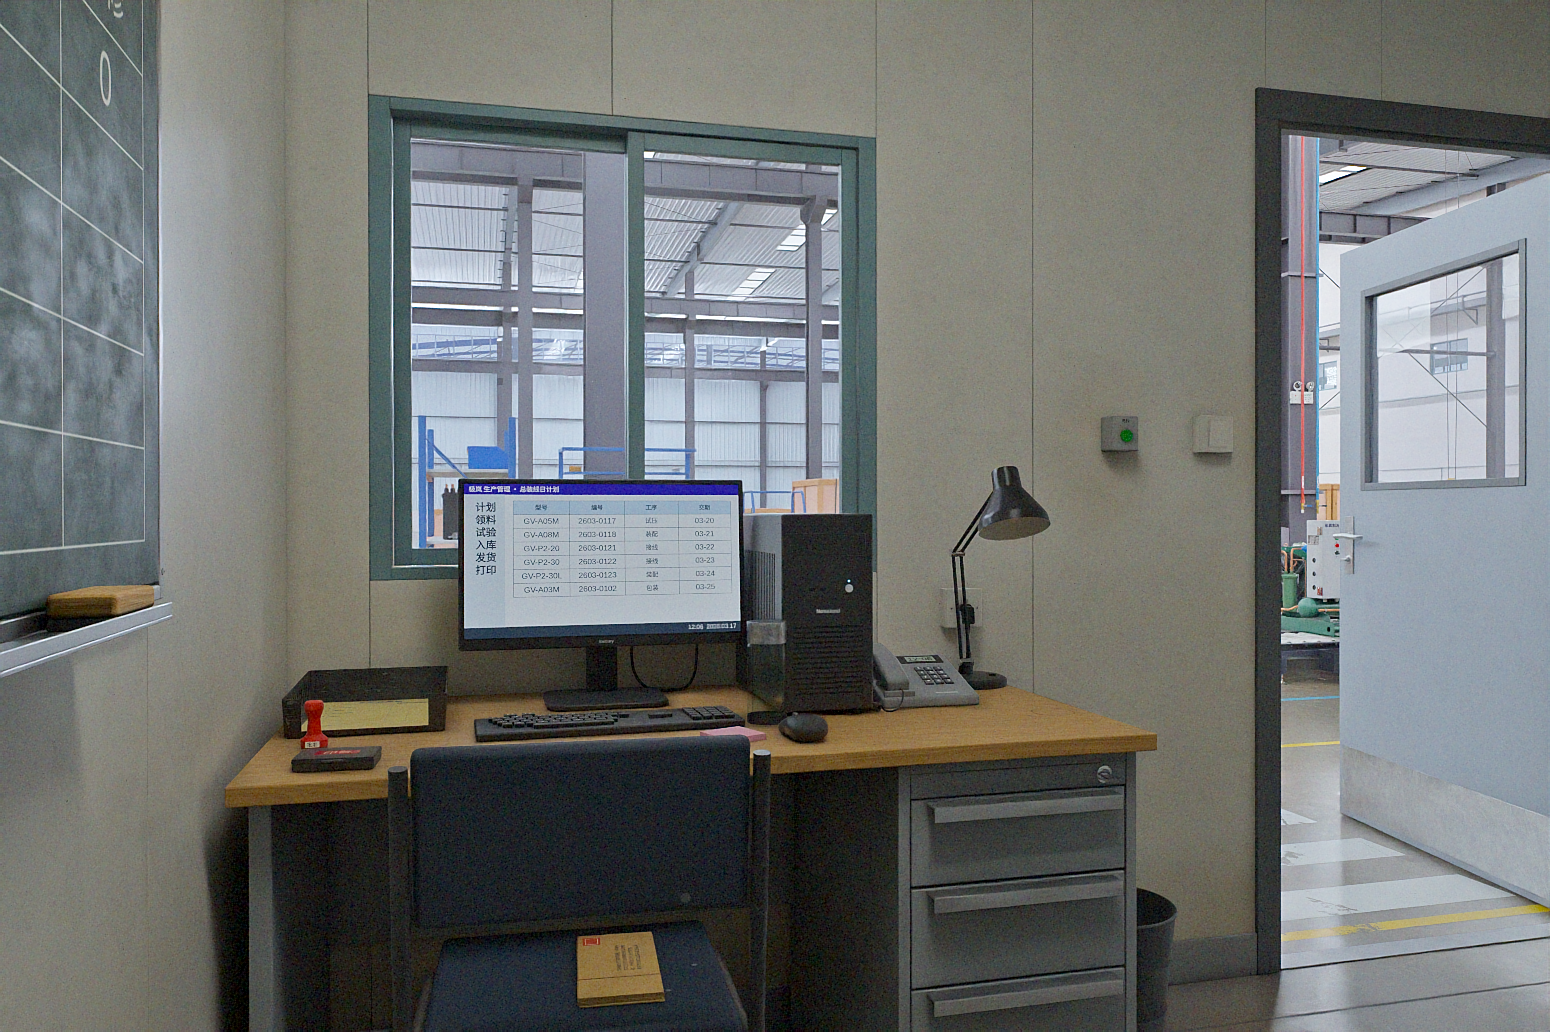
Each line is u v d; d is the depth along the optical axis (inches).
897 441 98.30
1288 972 107.78
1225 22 106.37
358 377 87.20
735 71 94.56
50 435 36.28
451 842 52.33
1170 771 105.19
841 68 96.89
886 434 98.04
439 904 52.59
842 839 80.64
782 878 92.50
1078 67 102.54
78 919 41.13
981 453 100.29
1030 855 72.13
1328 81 109.26
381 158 87.63
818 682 79.09
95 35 40.66
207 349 60.95
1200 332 105.82
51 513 36.34
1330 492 537.51
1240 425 106.94
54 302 36.65
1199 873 106.01
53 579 36.50
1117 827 73.68
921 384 98.84
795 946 92.75
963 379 99.83
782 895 92.51
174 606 54.20
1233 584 106.82
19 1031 35.84
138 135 45.78
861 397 97.54
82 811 41.57
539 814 52.99
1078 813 72.97
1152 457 104.59
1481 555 134.44
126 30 44.25
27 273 34.47
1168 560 105.06
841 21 96.88
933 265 99.08
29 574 34.55
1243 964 106.88
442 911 52.66
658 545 85.85
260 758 66.17
